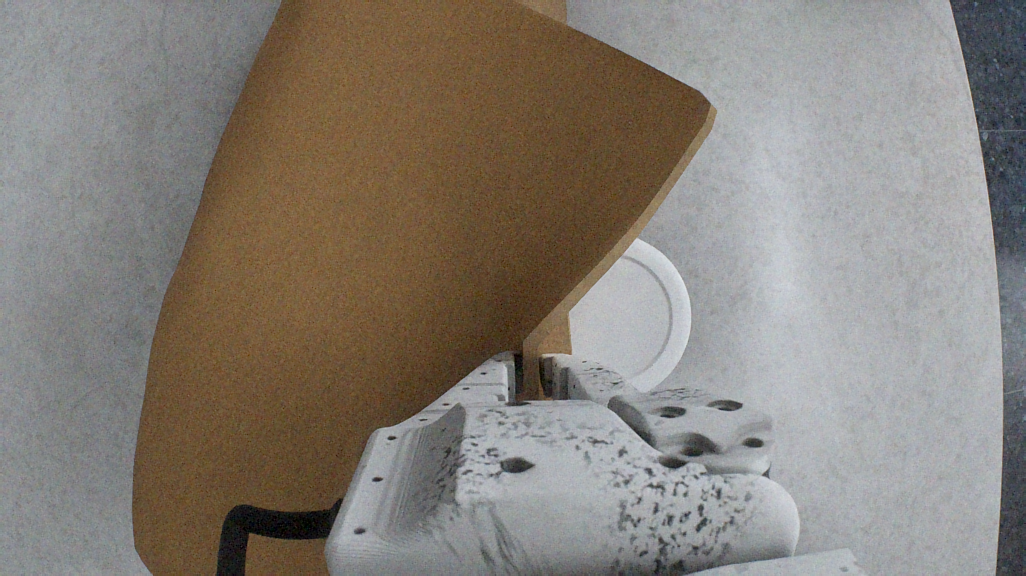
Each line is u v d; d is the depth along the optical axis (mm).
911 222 265
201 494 184
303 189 188
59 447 275
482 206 180
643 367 189
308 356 186
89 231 273
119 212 273
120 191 273
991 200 1200
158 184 272
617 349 189
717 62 266
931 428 266
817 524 267
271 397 185
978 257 264
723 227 267
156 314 273
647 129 153
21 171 274
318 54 185
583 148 164
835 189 266
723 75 266
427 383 185
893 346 266
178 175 272
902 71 264
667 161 148
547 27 169
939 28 264
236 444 184
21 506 276
